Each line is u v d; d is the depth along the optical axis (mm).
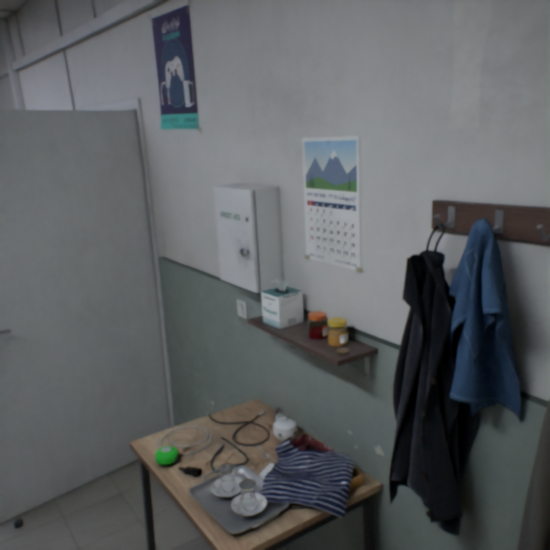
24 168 2944
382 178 1758
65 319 3190
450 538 1802
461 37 1459
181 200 3014
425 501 1766
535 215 1350
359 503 2002
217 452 2238
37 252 3042
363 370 1998
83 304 3242
